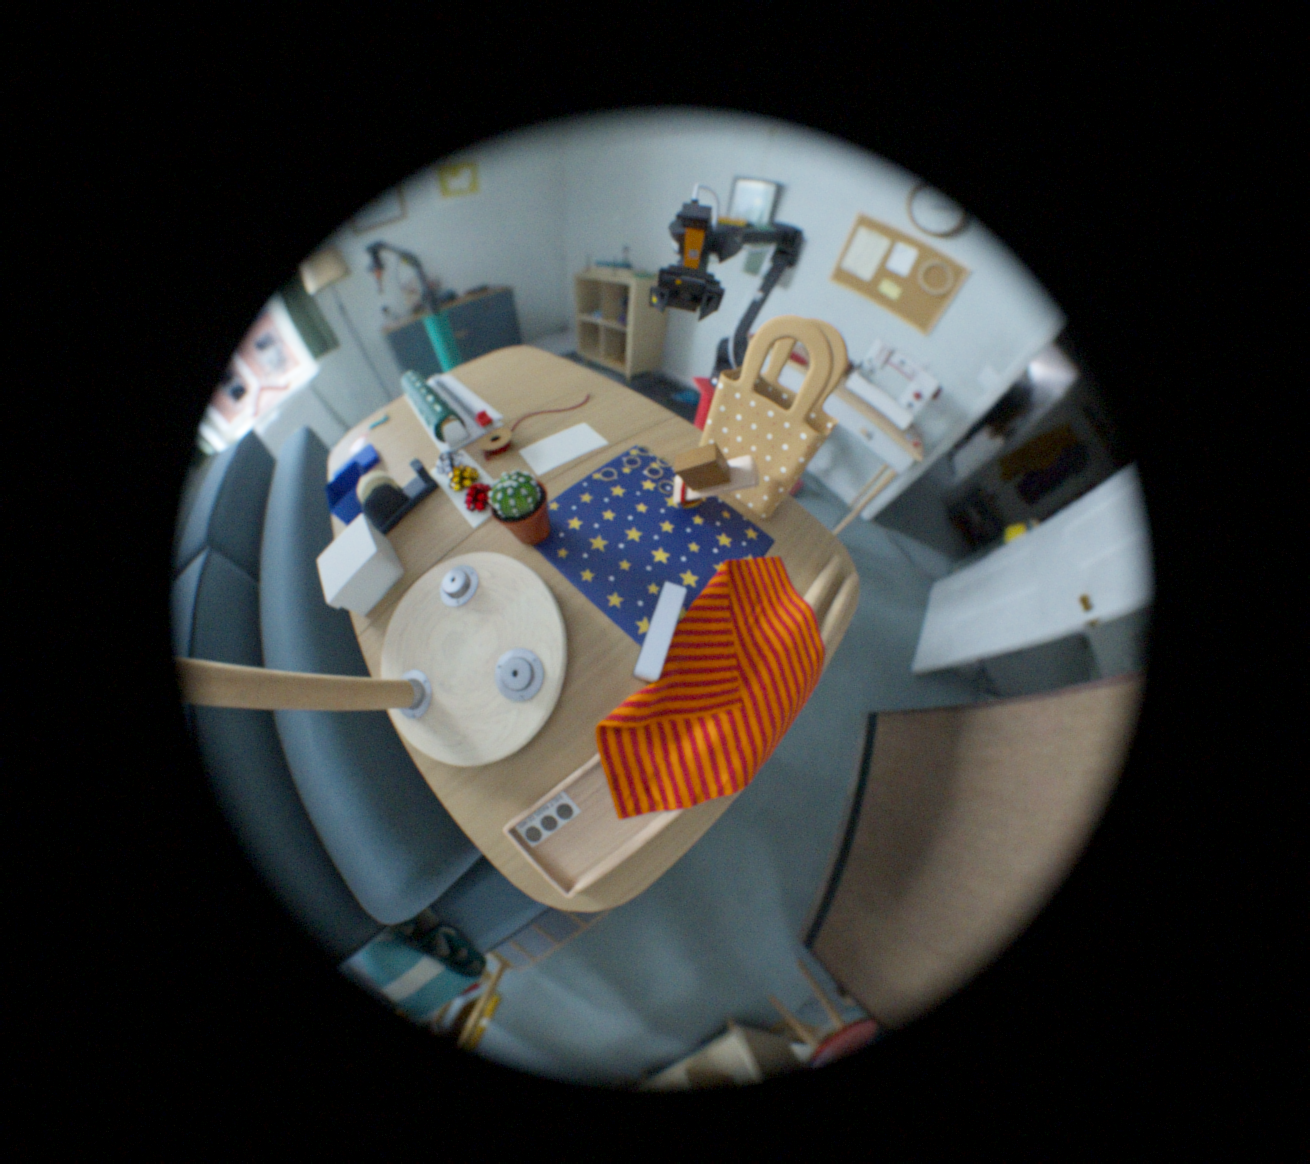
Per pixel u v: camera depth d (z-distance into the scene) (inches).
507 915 10.22
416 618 11.61
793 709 12.50
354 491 12.67
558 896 8.34
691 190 24.11
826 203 15.91
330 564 9.65
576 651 13.32
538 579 13.49
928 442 38.99
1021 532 35.48
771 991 18.97
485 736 10.23
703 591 15.20
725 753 10.98
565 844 9.45
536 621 12.66
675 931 25.20
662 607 12.17
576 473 17.78
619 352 72.20
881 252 18.43
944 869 13.94
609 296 51.94
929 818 20.03
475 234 30.98
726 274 40.25
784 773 37.59
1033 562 26.39
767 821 34.20
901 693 45.50
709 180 20.57
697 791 10.66
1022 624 24.81
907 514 70.60
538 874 8.69
